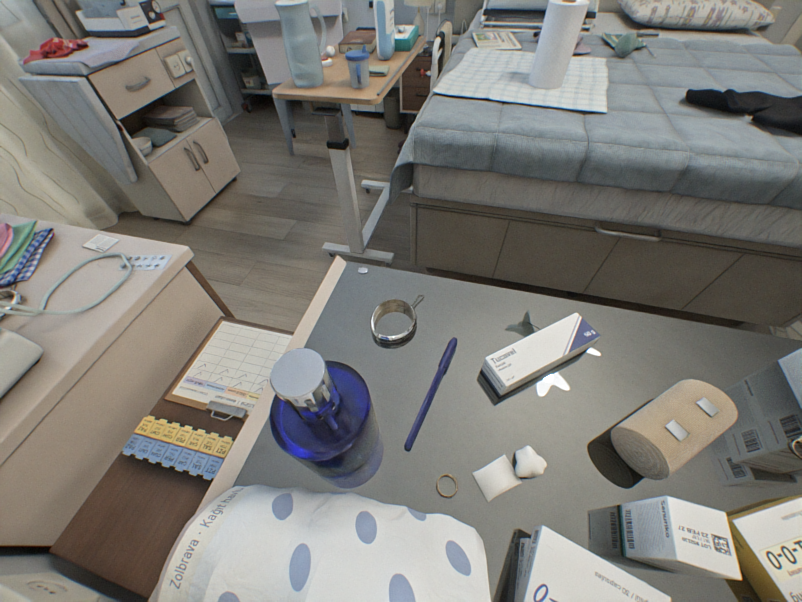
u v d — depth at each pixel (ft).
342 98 3.304
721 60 4.301
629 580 0.714
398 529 0.767
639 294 4.306
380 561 0.684
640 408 1.093
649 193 3.171
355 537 0.729
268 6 5.523
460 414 1.102
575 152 3.032
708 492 0.932
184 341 2.134
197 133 6.037
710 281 3.855
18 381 1.453
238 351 2.037
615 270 4.106
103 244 2.036
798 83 3.788
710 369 1.172
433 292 1.445
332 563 0.664
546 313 1.354
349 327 1.342
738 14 5.061
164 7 7.162
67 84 4.187
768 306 3.906
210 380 1.917
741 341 1.239
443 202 3.993
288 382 0.677
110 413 1.730
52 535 1.548
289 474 1.002
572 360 1.214
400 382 1.182
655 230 3.541
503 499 0.942
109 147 4.908
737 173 2.782
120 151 4.948
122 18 4.603
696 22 5.257
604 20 6.074
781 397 1.097
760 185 2.791
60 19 4.783
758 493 0.924
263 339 2.087
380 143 8.311
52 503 1.524
